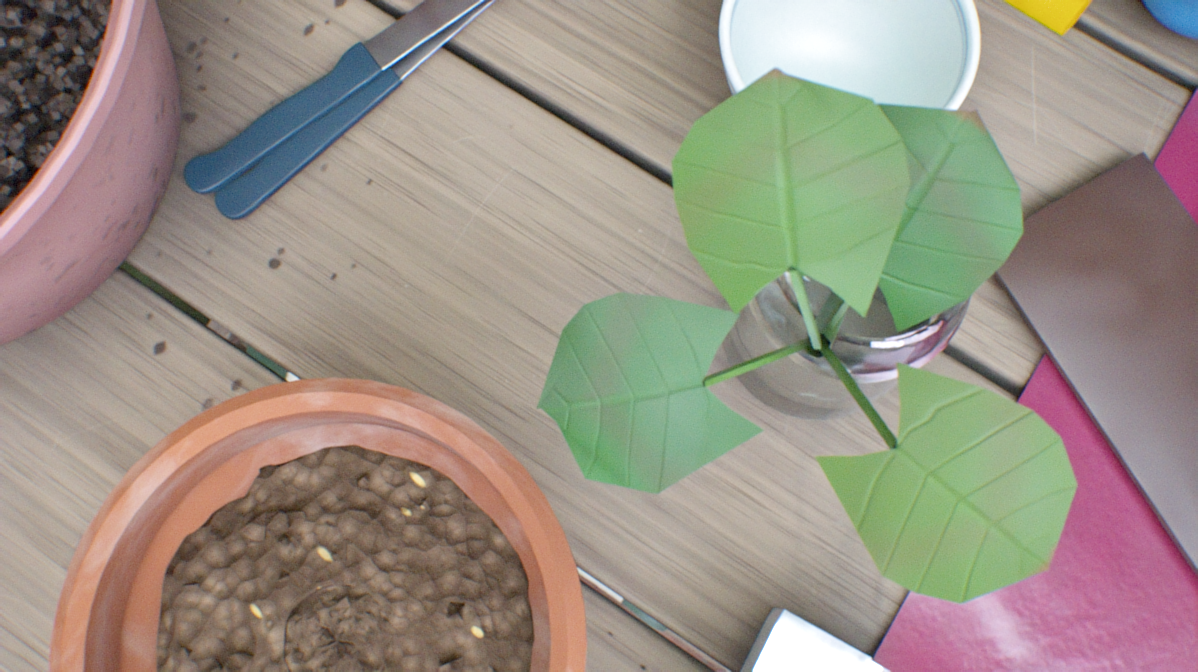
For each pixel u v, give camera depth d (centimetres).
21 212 28.2
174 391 38.1
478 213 39.5
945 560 20.7
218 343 38.5
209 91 40.8
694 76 40.5
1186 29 38.3
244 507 28.2
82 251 35.0
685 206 20.3
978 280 21.4
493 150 40.0
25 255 31.6
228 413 25.9
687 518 36.8
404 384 38.1
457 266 39.0
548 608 27.0
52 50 39.0
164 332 38.6
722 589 36.3
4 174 36.4
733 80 33.8
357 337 38.5
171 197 39.8
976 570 20.5
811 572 36.3
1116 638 35.5
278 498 28.1
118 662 26.5
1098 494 36.5
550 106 40.9
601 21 41.1
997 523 20.2
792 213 19.5
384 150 40.1
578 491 37.1
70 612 25.0
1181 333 37.0
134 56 32.4
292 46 41.1
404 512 27.9
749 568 36.4
